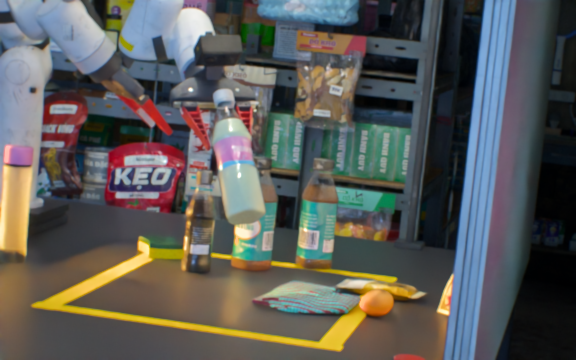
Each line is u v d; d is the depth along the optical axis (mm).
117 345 2214
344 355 2295
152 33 2527
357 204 3656
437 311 2698
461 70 4619
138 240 3114
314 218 2964
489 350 2177
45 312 2379
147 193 3754
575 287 8298
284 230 3437
